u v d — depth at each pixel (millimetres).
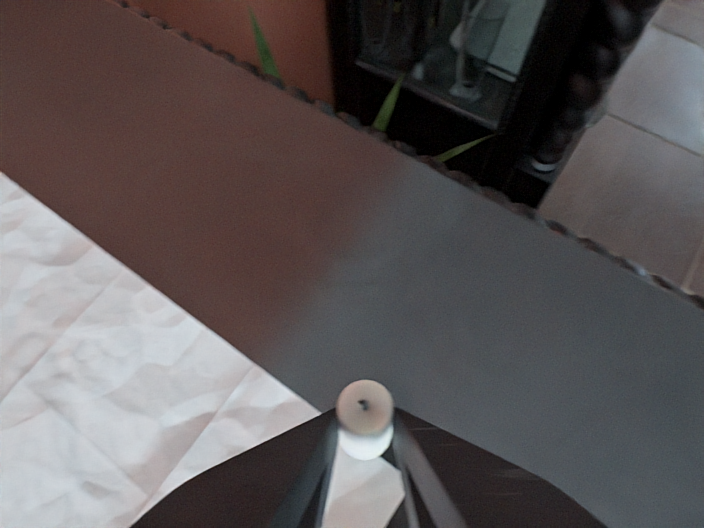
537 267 237
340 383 219
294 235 249
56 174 269
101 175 267
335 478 204
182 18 642
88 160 271
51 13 318
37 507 203
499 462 92
